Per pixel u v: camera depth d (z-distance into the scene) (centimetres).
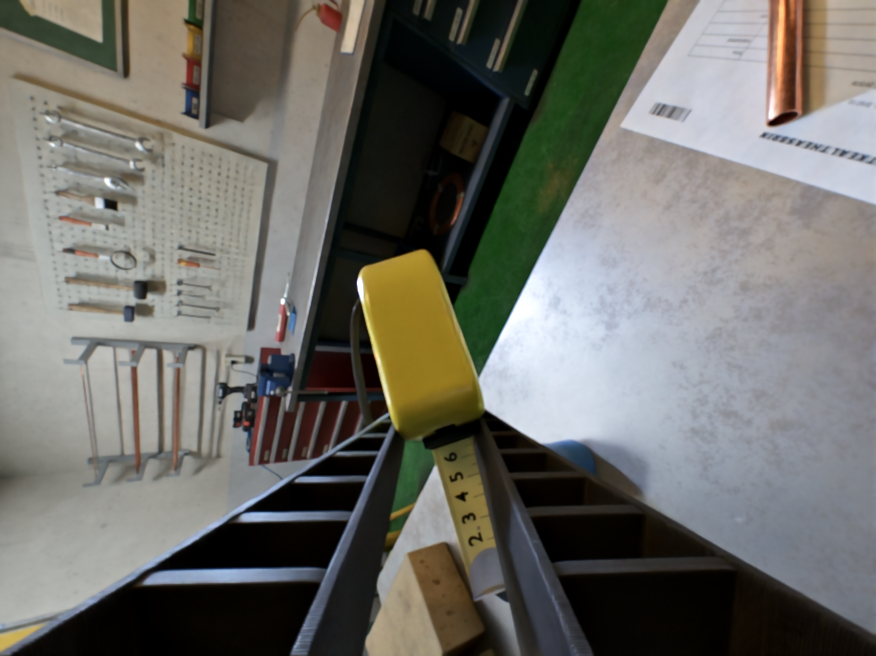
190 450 252.7
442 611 38.6
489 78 141.9
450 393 11.2
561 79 146.8
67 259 161.1
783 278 20.1
